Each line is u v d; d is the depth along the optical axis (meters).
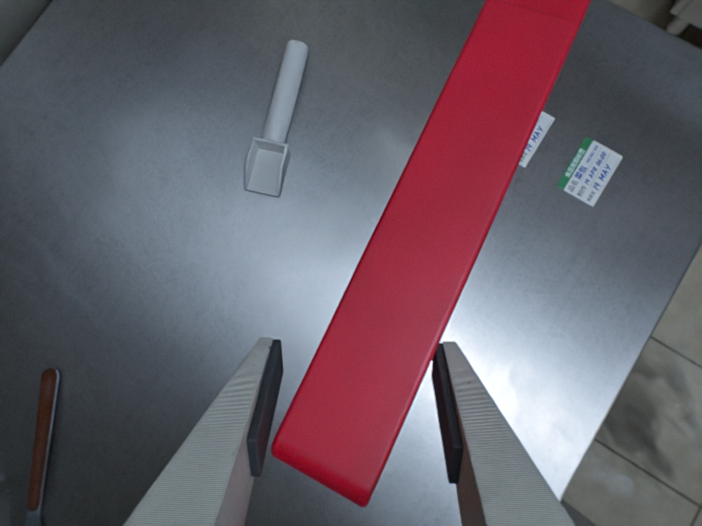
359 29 0.526
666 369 1.277
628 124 0.500
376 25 0.526
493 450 0.091
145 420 0.468
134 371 0.476
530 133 0.117
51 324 0.485
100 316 0.485
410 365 0.108
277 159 0.502
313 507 0.451
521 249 0.483
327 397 0.109
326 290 0.483
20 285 0.492
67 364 0.478
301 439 0.108
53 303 0.488
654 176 0.491
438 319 0.109
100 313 0.485
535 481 0.085
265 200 0.499
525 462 0.089
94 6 0.539
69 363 0.479
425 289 0.111
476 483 0.085
